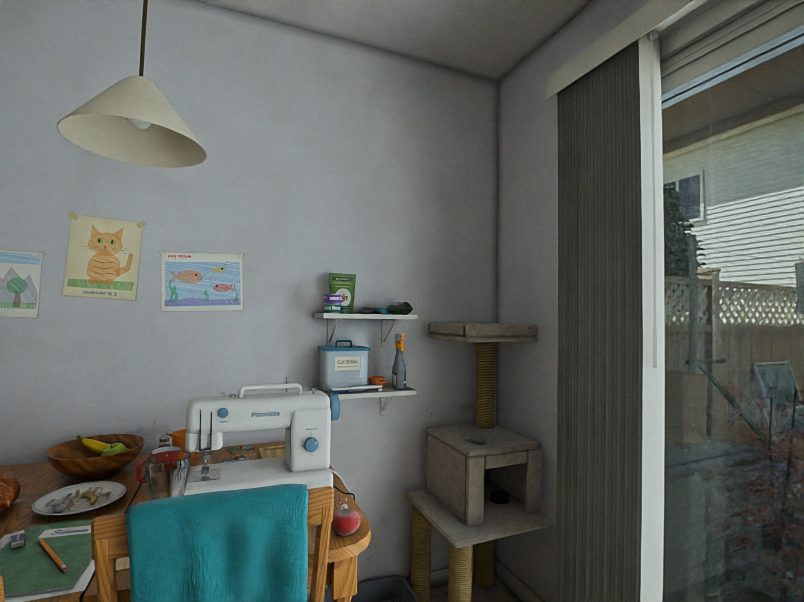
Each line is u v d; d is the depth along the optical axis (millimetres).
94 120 1001
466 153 1978
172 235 1491
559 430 1471
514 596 1798
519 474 1701
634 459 1185
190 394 1501
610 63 1305
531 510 1583
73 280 1371
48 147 1353
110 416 1403
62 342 1356
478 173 2001
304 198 1677
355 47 1776
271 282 1620
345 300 1649
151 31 1477
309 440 1052
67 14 1379
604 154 1322
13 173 1315
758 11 1021
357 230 1760
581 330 1390
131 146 1105
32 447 1317
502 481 1806
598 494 1294
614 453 1249
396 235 1828
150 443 1447
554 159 1680
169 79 1497
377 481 1766
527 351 1805
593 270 1348
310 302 1676
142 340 1446
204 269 1528
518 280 1875
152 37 1478
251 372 1583
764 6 1008
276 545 739
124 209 1434
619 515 1230
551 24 1638
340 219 1732
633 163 1213
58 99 1366
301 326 1660
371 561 1747
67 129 949
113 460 1159
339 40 1749
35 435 1321
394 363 1669
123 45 1442
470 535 1415
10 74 1316
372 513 1754
